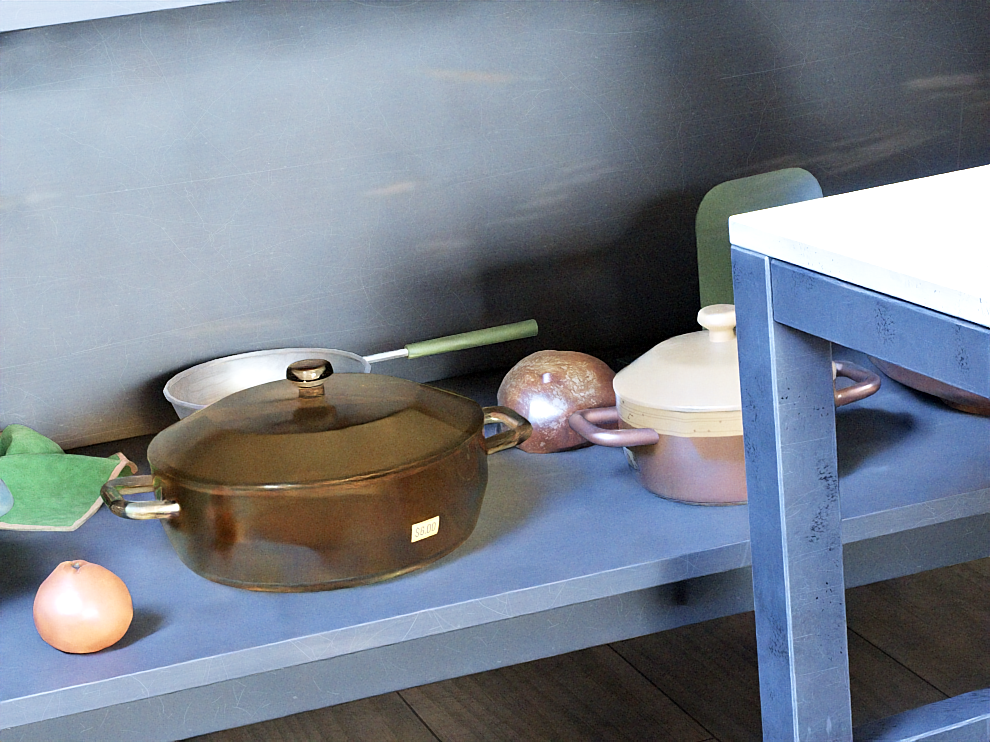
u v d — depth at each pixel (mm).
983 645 1924
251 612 1526
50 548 1677
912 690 1855
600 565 1549
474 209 1963
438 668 1537
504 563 1568
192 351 1911
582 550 1578
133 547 1663
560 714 1872
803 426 1372
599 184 1995
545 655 1561
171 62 1853
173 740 1488
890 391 1847
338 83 1901
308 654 1483
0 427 1873
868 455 1708
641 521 1621
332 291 1938
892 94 2068
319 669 1510
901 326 1232
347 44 1897
